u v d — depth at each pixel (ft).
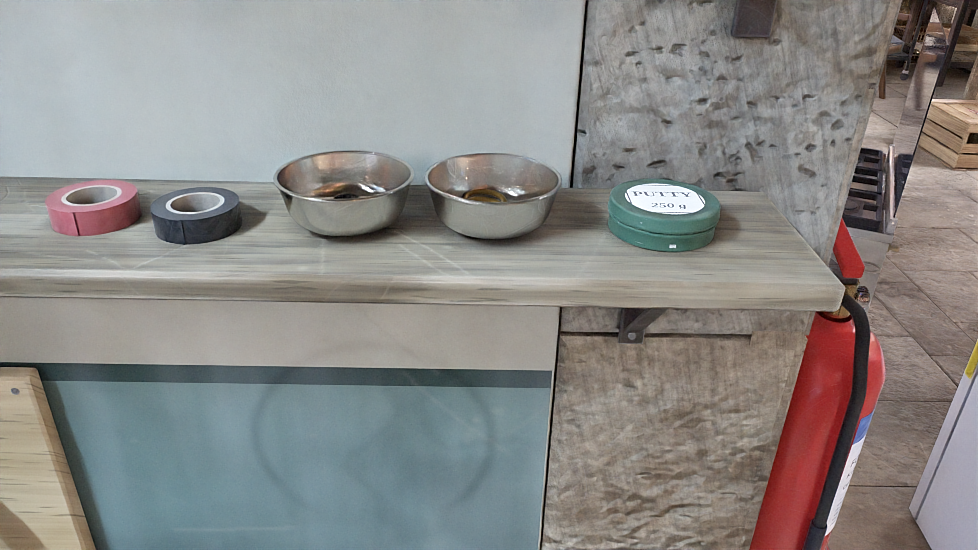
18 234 1.785
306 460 2.640
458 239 1.820
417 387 2.489
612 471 2.680
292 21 1.923
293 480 2.685
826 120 2.063
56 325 2.363
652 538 2.850
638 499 2.749
